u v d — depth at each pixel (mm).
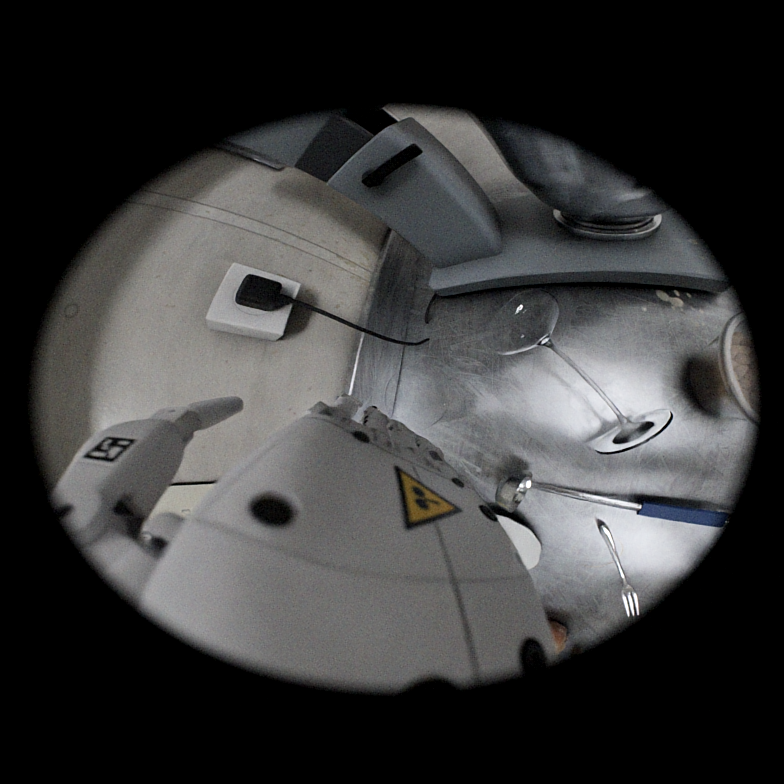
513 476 161
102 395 68
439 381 290
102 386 68
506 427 214
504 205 157
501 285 205
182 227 71
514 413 209
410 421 322
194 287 119
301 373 245
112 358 73
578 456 148
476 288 231
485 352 241
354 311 286
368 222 251
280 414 231
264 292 130
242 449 196
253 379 199
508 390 216
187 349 136
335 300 257
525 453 192
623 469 109
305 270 209
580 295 145
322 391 273
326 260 226
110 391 75
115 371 78
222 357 167
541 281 165
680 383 71
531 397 196
